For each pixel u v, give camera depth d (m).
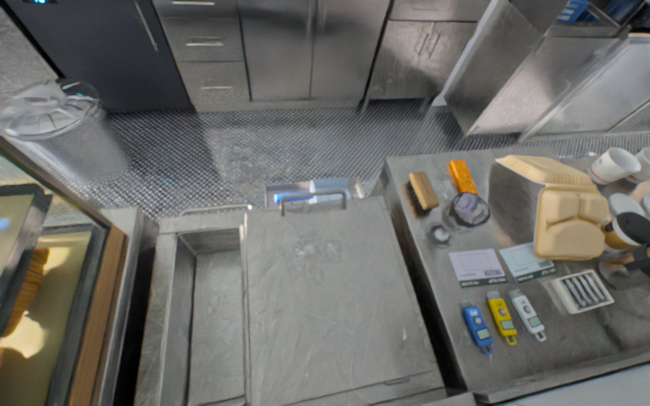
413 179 0.748
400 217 0.774
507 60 1.668
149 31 1.439
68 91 1.350
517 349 0.588
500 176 0.839
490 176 0.834
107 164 1.552
